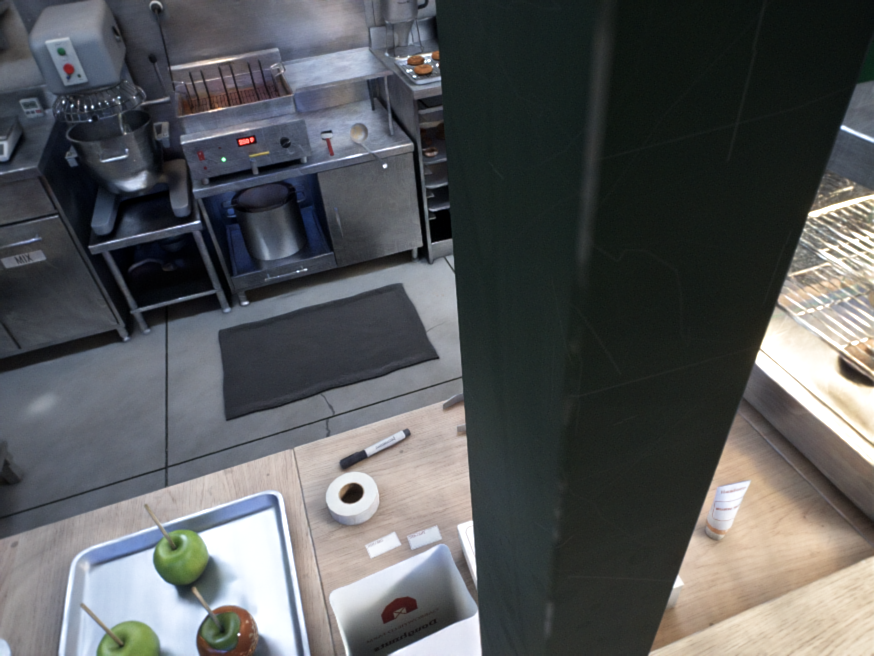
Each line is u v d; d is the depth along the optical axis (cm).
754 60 7.1
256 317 289.8
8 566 97.1
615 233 8.0
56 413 250.7
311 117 303.8
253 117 250.7
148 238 256.3
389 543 94.8
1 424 248.3
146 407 249.2
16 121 242.5
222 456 226.3
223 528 99.1
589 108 6.9
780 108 7.6
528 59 7.9
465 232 12.7
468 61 9.9
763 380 103.8
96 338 287.2
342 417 236.5
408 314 281.3
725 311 9.8
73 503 215.3
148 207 273.1
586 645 17.0
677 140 7.4
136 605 90.2
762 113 7.6
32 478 225.4
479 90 9.8
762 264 9.4
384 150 267.7
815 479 97.5
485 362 13.9
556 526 12.4
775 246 9.2
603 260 8.2
